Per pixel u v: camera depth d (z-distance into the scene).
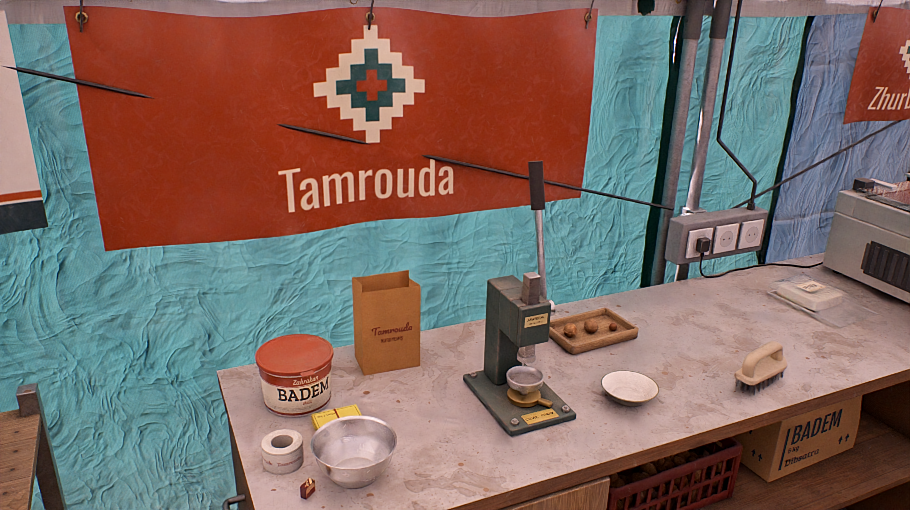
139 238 1.616
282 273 1.881
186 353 1.841
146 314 1.758
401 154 1.788
